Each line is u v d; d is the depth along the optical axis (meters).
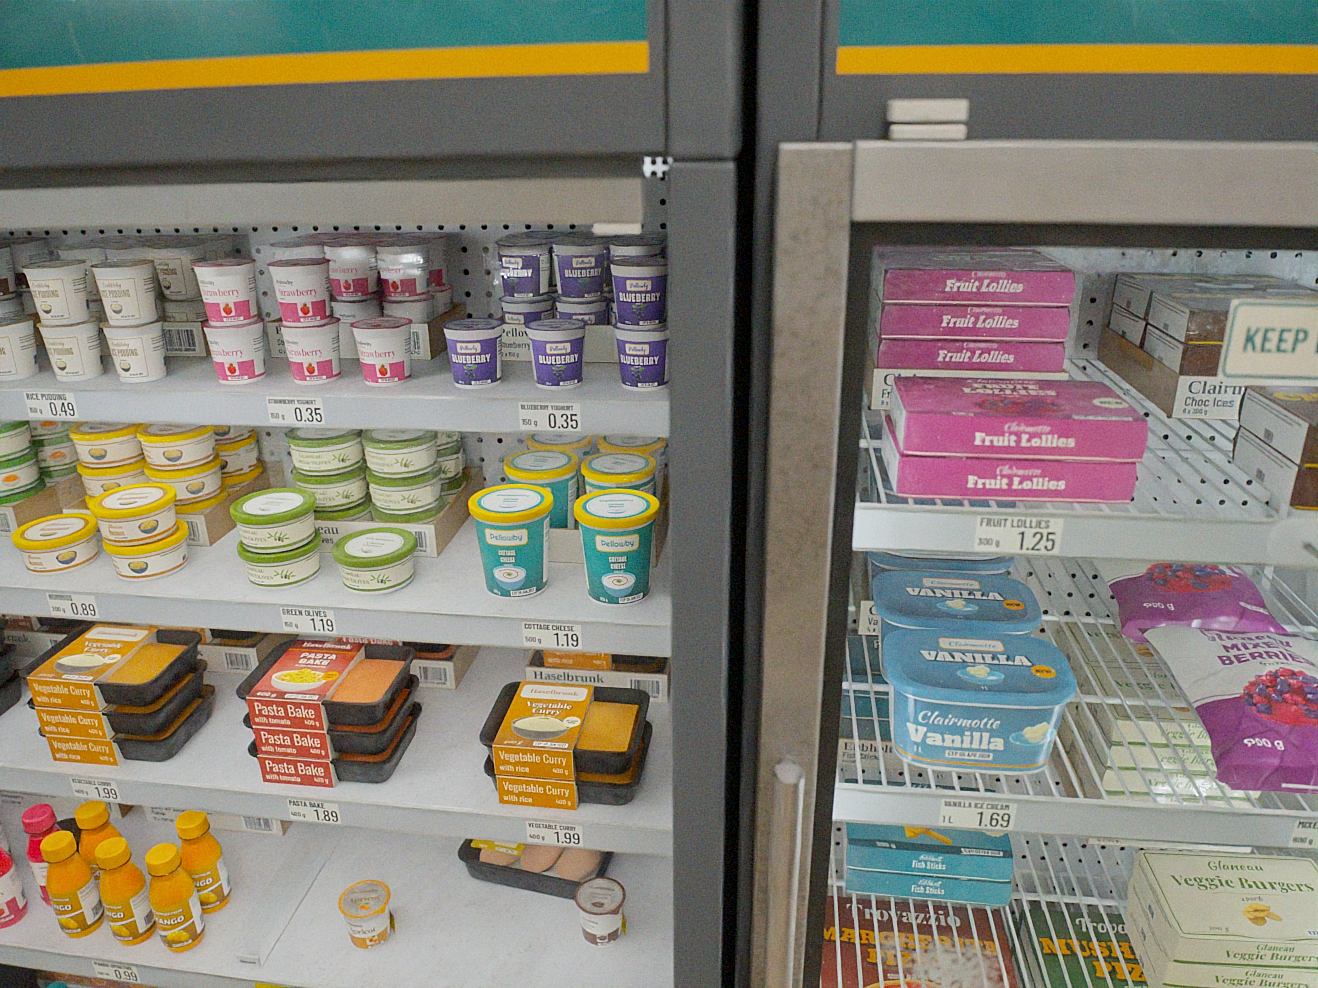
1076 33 0.559
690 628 0.664
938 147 0.552
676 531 0.638
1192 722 1.099
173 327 1.199
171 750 1.191
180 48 0.565
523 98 0.550
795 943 0.789
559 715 1.140
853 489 0.649
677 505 0.631
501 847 1.358
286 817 1.146
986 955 1.212
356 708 1.103
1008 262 0.992
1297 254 1.137
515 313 1.140
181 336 1.202
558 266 1.121
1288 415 0.748
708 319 0.583
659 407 0.985
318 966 1.220
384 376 1.045
